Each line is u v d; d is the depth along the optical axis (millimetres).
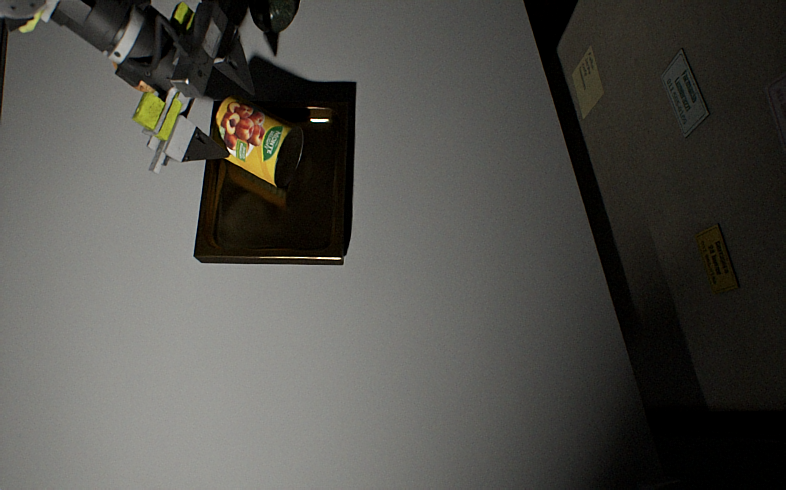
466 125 688
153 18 496
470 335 601
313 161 653
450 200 655
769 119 447
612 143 718
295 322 608
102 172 670
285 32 737
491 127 687
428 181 663
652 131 621
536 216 647
